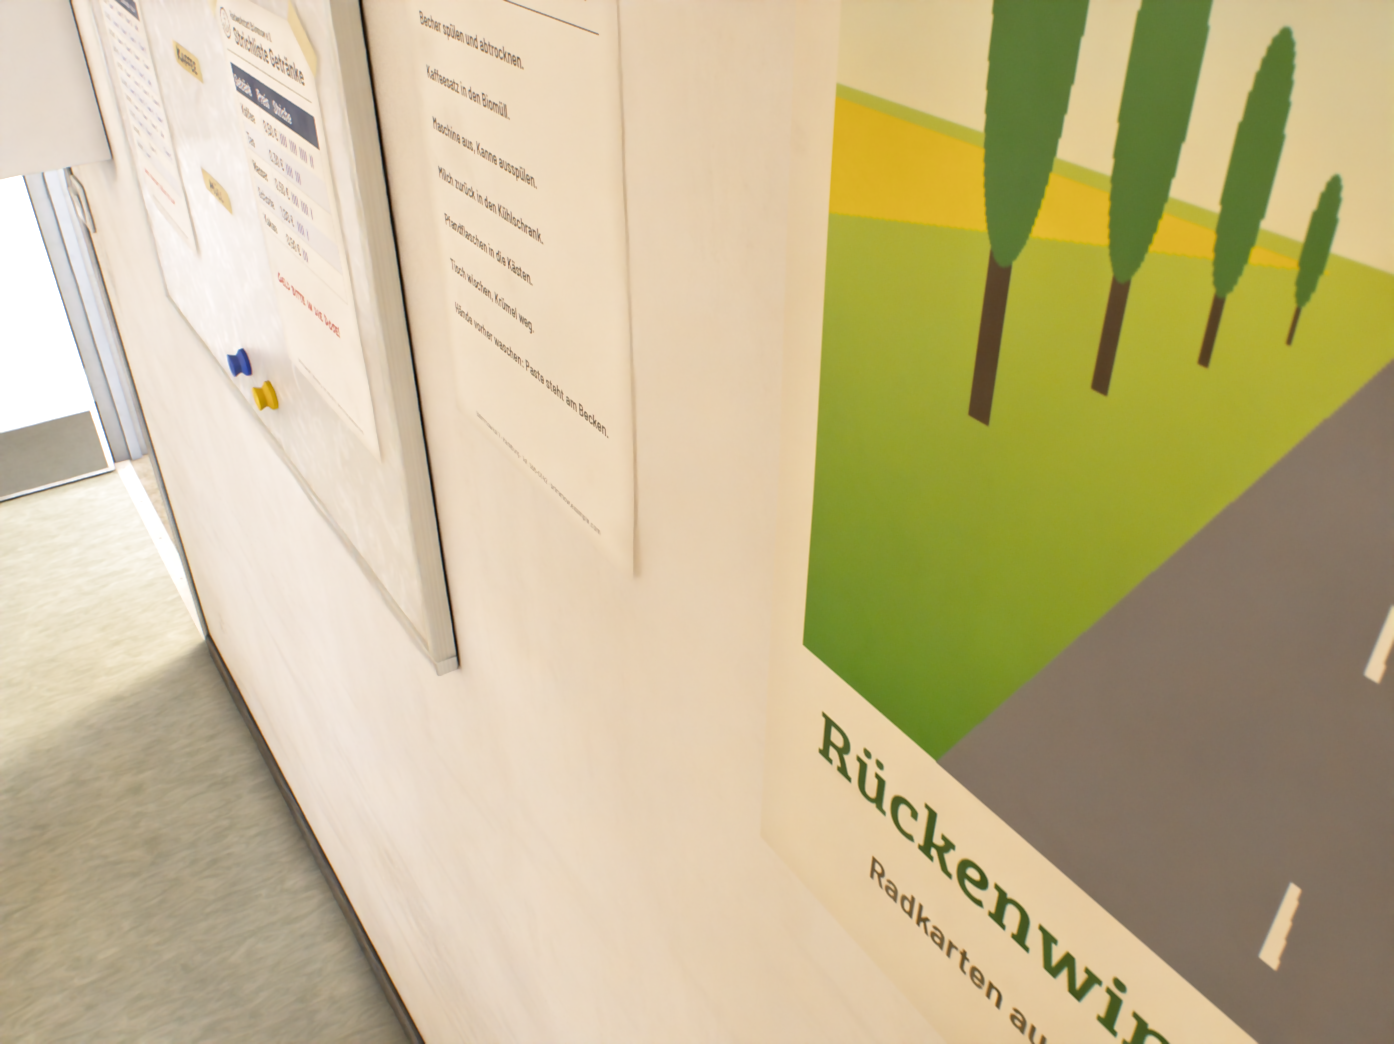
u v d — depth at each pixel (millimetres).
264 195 903
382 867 1613
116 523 3082
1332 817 289
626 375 529
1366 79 227
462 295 666
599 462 581
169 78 1063
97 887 2145
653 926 745
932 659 406
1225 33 248
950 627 392
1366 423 250
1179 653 313
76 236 2988
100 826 2261
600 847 783
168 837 2240
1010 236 316
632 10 434
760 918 602
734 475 481
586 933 878
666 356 496
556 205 534
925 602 399
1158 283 282
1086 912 378
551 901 931
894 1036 521
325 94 708
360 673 1290
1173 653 315
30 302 2958
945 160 327
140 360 2081
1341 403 253
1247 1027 334
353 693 1366
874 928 497
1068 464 325
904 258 353
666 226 463
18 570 2920
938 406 362
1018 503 347
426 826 1258
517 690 825
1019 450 339
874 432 393
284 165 830
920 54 322
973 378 346
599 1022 929
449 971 1434
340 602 1256
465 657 911
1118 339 297
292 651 1663
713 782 596
